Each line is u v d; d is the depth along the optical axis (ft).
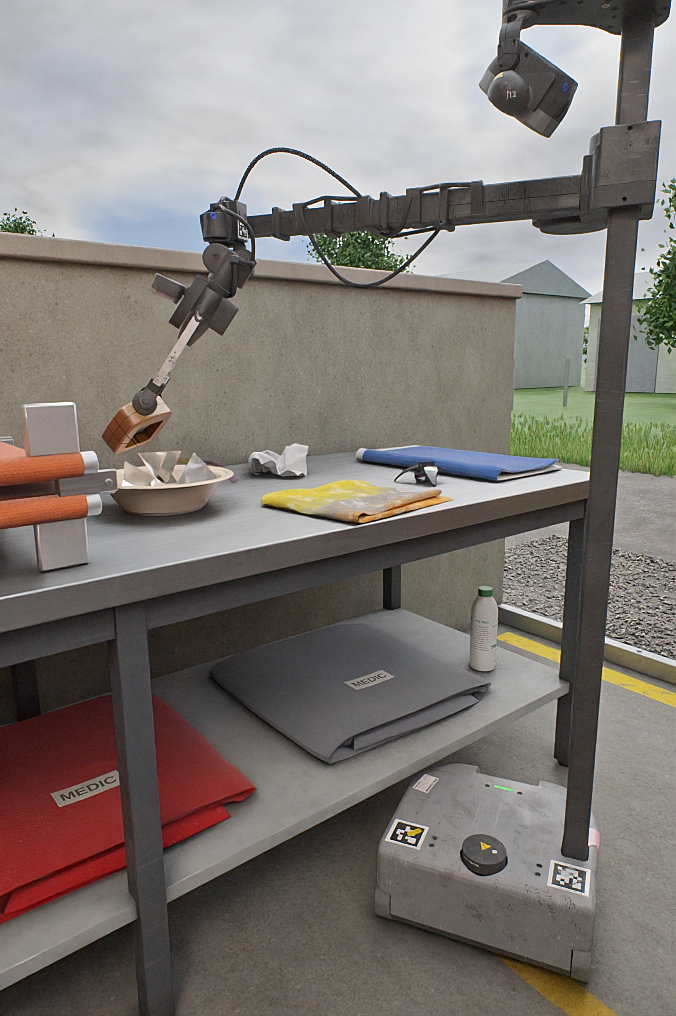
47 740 4.151
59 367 4.642
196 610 2.964
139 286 4.893
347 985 3.430
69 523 2.687
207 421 5.404
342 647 5.472
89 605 2.579
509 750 5.488
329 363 6.060
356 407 6.337
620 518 20.650
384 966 3.536
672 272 73.791
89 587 2.568
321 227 3.550
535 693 4.926
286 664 5.096
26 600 2.431
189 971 3.518
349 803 3.801
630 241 2.897
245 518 3.556
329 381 6.093
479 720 4.563
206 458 5.452
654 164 2.755
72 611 2.542
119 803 3.551
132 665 2.802
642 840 4.446
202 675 5.259
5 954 2.783
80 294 4.650
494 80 2.613
